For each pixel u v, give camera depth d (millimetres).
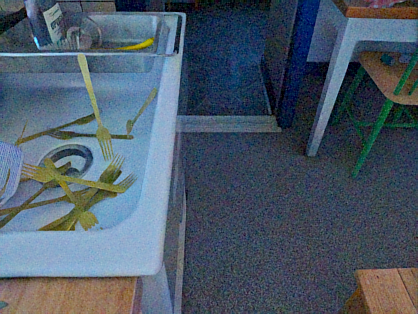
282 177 1522
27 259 298
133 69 614
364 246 1270
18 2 1111
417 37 1195
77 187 587
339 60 1252
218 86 2075
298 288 1145
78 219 534
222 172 1534
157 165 388
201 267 1192
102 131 624
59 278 301
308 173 1545
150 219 333
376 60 1432
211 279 1160
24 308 281
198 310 1083
